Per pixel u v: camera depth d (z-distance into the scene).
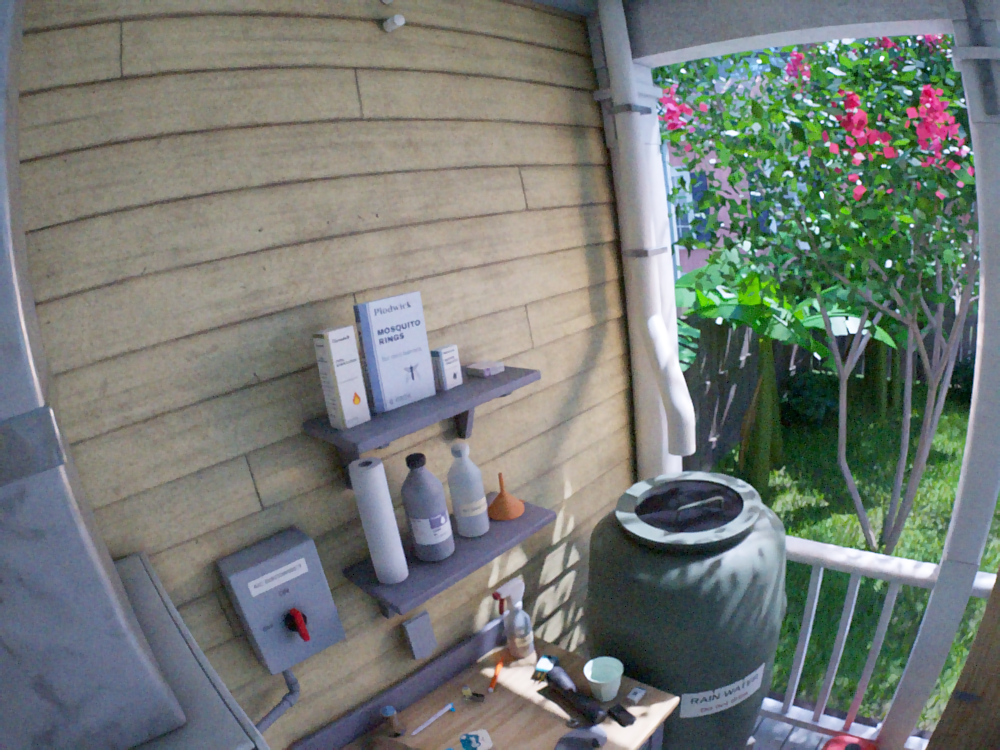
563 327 1.551
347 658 1.130
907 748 1.321
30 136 0.607
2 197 0.301
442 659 1.296
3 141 0.292
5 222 0.307
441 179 1.222
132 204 0.759
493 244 1.345
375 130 1.087
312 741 1.026
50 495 0.350
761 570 1.189
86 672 0.359
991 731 1.005
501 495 1.281
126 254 0.766
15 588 0.318
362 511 1.018
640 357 1.750
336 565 1.106
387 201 1.126
